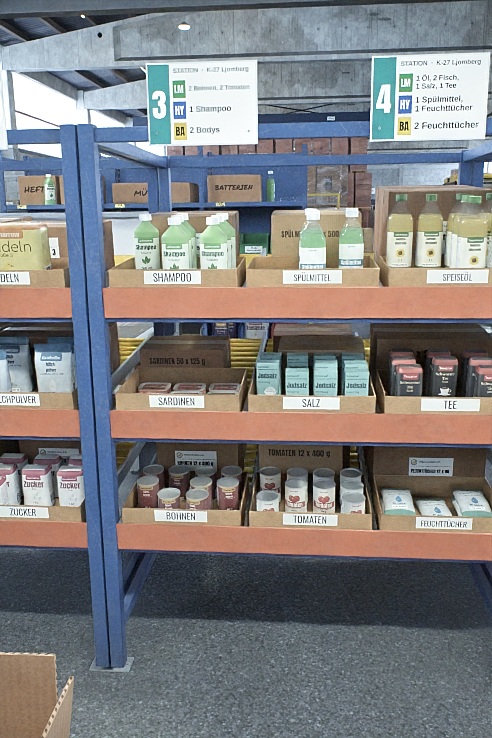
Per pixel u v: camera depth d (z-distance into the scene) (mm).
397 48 22233
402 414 2021
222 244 1987
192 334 5540
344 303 1967
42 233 2056
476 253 1917
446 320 1964
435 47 22120
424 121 1841
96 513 2176
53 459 2380
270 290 1975
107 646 2279
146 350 2347
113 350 2542
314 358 2225
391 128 1852
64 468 2296
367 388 2052
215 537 2163
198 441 2111
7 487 2308
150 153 2652
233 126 1887
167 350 2340
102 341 2050
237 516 2145
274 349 2518
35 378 2403
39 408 2127
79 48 22950
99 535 2192
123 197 5093
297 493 2224
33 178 5202
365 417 2033
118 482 2556
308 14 22246
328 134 1874
